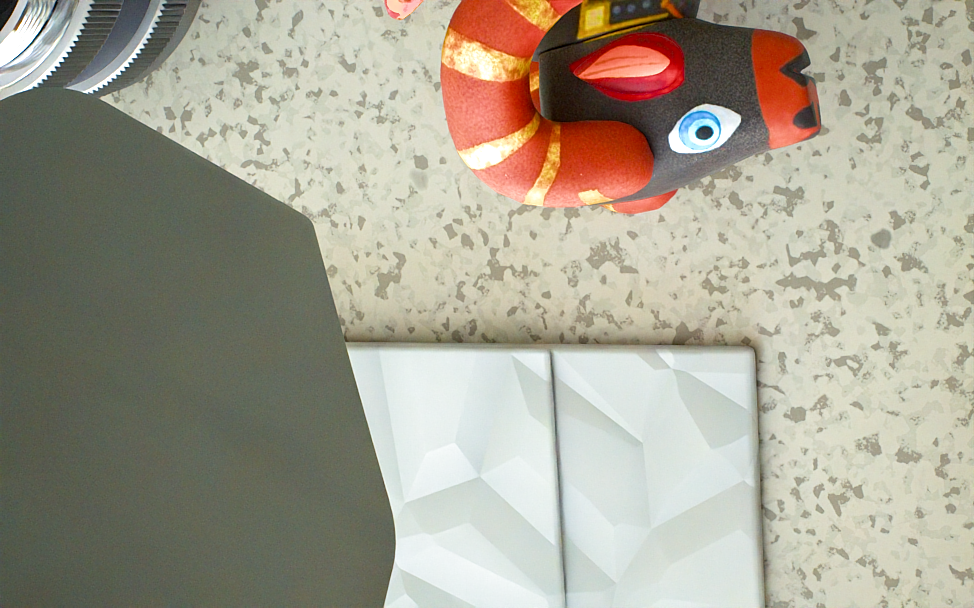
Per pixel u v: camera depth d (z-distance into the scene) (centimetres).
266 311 8.8
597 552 25.8
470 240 26.0
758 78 21.4
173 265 8.5
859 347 24.2
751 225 24.4
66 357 7.3
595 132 21.3
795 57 21.4
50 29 24.4
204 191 9.2
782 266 24.4
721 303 24.8
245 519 7.4
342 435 8.5
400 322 26.6
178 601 6.7
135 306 8.0
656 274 25.0
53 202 8.1
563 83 21.9
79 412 7.1
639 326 25.3
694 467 25.0
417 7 25.7
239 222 9.3
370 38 26.0
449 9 25.5
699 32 21.6
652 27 21.6
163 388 7.7
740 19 24.0
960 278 23.5
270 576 7.3
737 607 25.1
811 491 24.7
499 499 26.0
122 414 7.3
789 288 24.4
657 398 25.0
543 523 25.8
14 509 6.4
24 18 24.0
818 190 24.0
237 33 26.8
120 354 7.6
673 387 24.9
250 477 7.7
